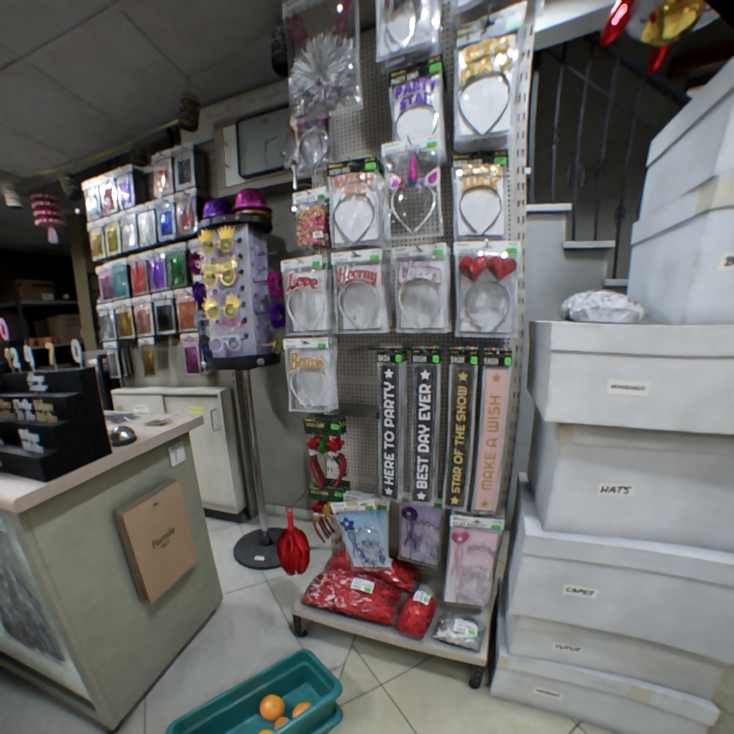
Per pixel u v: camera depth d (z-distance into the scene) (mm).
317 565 1774
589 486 747
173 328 1897
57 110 1576
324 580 1275
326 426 1179
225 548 1933
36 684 1015
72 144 1855
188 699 1048
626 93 1813
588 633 829
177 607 1184
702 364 566
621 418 652
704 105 593
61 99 1509
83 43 1238
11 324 3824
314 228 1031
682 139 651
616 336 614
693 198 606
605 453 715
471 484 1262
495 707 972
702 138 593
